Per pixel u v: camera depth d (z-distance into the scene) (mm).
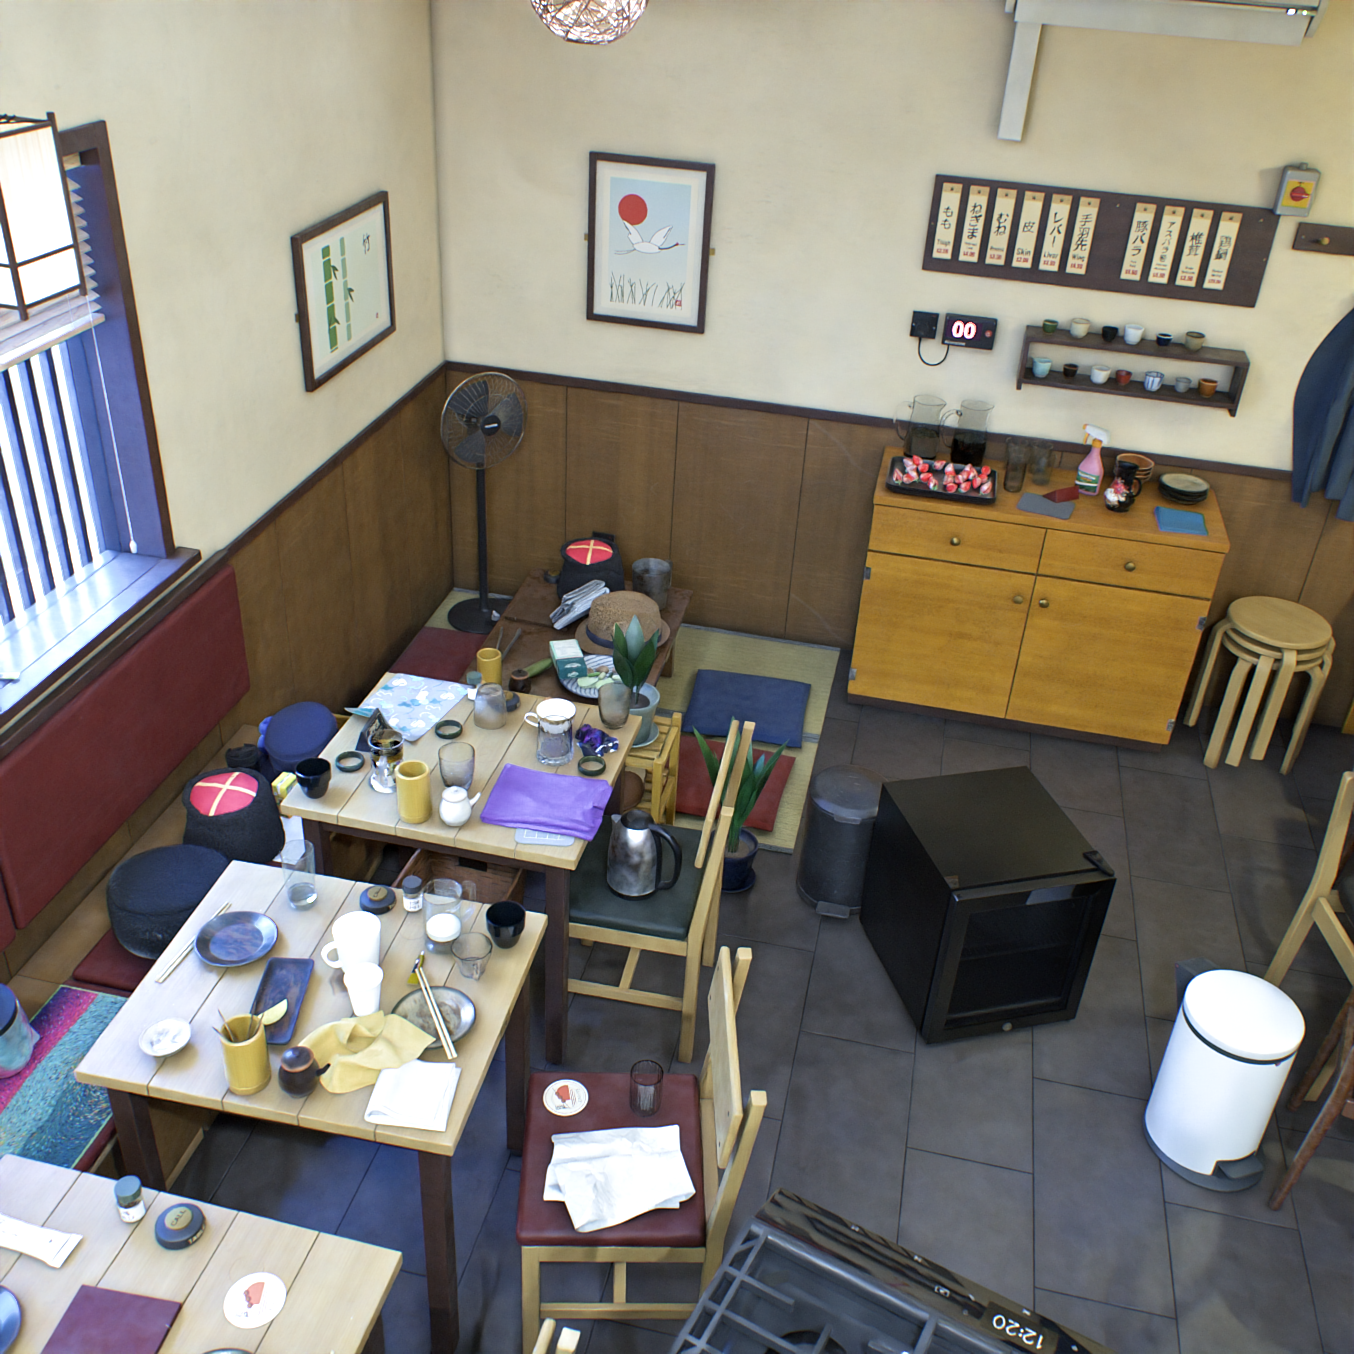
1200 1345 2797
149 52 2899
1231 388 4324
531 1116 2656
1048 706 4596
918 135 4174
